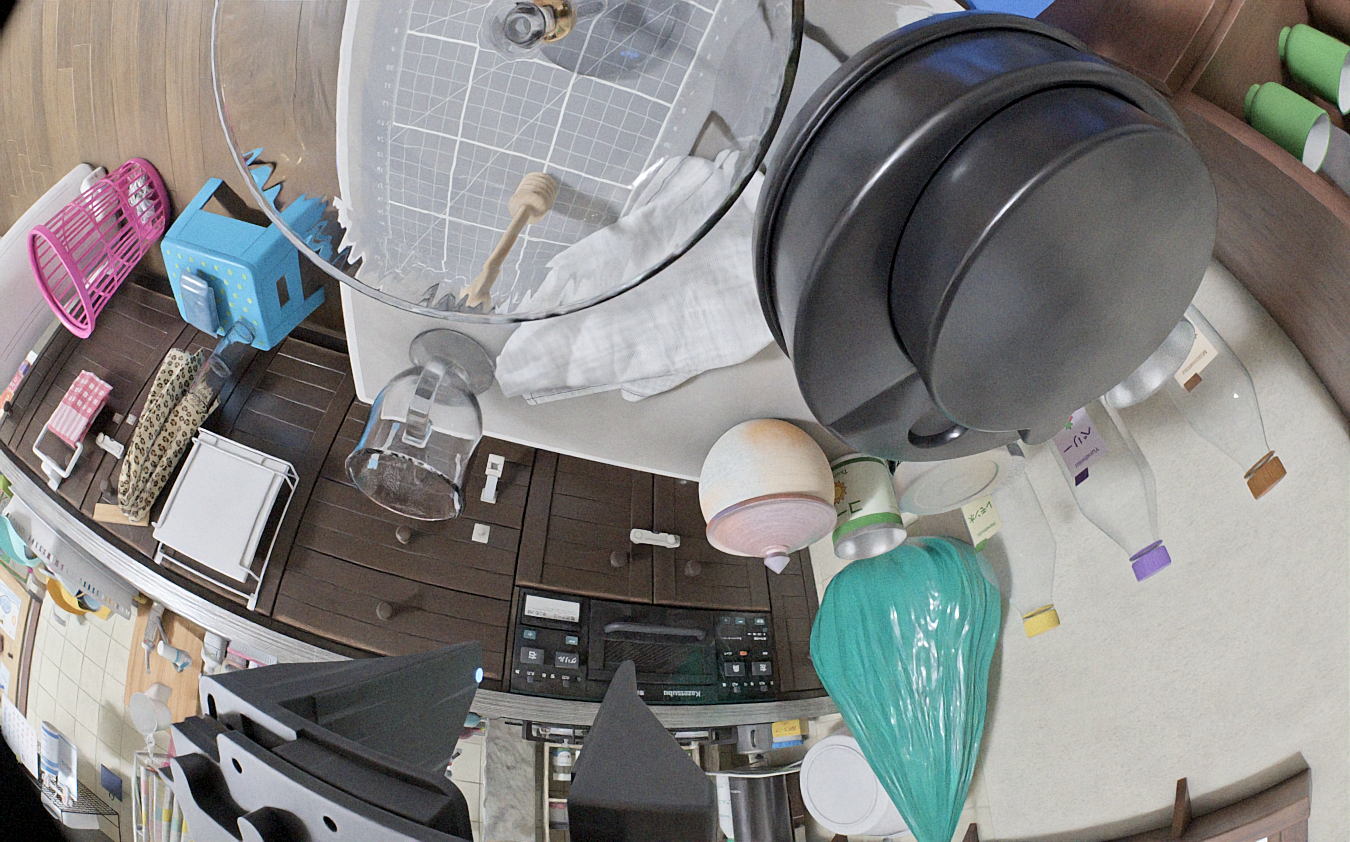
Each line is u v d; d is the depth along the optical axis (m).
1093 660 0.472
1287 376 0.303
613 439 0.391
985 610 0.563
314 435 0.791
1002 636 0.637
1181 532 0.417
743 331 0.296
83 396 0.380
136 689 0.379
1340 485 0.201
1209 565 0.361
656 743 0.066
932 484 0.245
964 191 0.060
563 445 0.394
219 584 0.489
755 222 0.104
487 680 0.690
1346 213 0.088
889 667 0.590
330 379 0.892
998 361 0.076
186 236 0.525
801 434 0.359
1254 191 0.190
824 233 0.076
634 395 0.333
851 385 0.102
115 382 0.497
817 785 0.737
